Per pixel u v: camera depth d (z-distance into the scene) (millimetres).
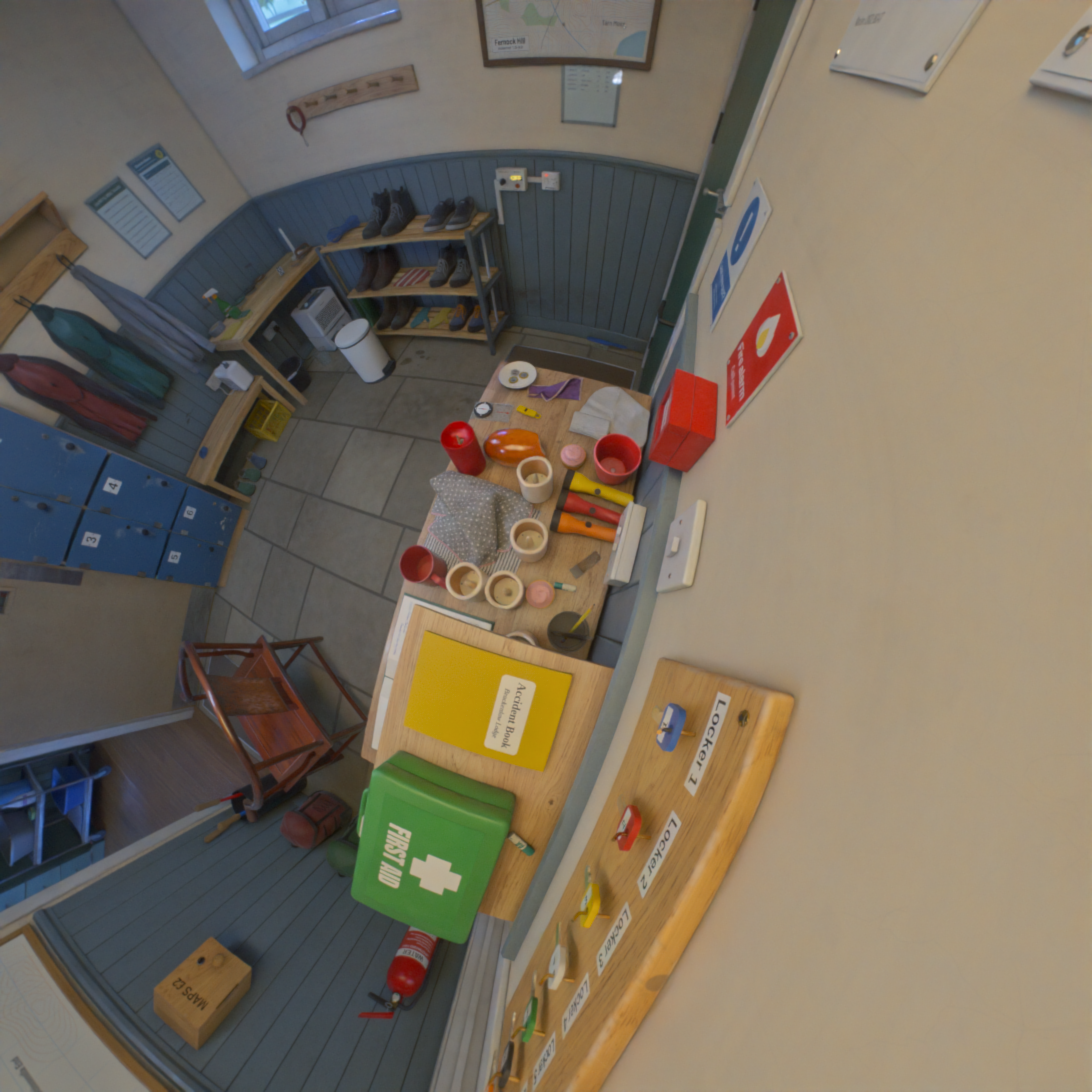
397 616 720
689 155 683
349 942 631
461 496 736
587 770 341
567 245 1286
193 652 655
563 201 1029
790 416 162
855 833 50
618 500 745
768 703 103
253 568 1666
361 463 1802
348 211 1123
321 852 1002
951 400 53
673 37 346
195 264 890
